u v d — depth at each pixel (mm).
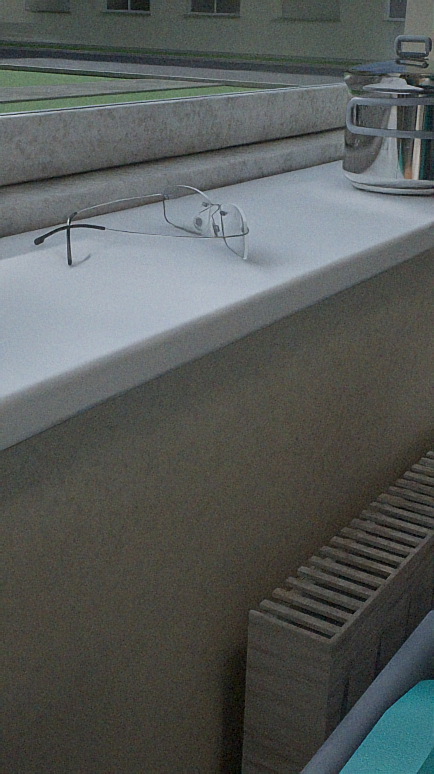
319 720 588
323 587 659
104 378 410
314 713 588
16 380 379
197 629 593
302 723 596
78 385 396
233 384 565
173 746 600
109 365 411
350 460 743
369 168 795
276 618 607
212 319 473
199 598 586
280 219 692
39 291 499
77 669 493
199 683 611
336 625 617
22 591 442
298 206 741
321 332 650
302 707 592
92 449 464
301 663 583
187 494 548
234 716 666
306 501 689
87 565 481
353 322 691
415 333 803
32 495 434
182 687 593
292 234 646
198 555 574
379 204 759
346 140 816
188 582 571
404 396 813
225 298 497
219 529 589
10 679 449
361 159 798
